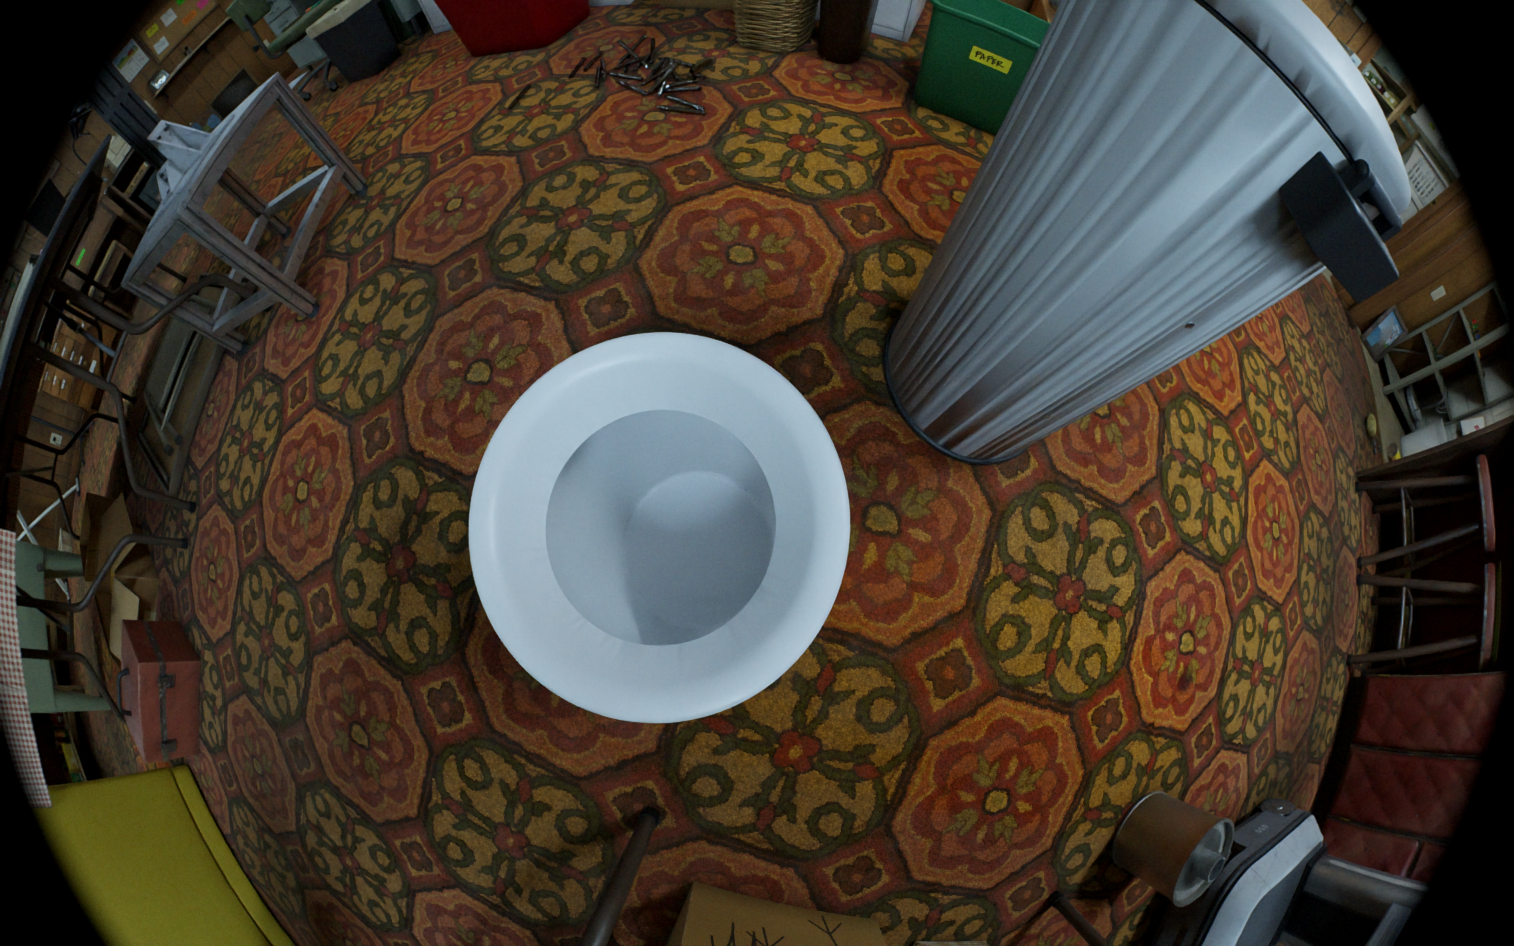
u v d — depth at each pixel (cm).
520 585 30.9
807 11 72.9
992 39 53.6
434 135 80.6
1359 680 47.4
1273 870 27.4
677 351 32.5
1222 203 13.1
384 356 68.1
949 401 52.9
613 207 72.6
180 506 57.7
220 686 55.5
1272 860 29.4
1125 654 58.3
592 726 57.6
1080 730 56.4
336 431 65.6
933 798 55.4
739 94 79.1
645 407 35.7
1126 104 14.0
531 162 76.0
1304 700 53.2
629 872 40.3
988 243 33.3
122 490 64.6
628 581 60.2
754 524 61.8
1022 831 53.6
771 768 56.6
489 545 30.2
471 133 79.6
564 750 56.9
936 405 55.9
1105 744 55.7
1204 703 55.8
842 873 53.4
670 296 68.7
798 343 67.1
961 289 40.0
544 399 32.0
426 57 93.4
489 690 58.2
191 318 49.0
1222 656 57.2
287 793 52.3
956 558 61.5
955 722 57.4
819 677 58.9
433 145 79.7
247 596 59.7
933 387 54.0
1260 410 66.6
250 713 55.0
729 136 76.0
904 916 51.5
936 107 77.5
